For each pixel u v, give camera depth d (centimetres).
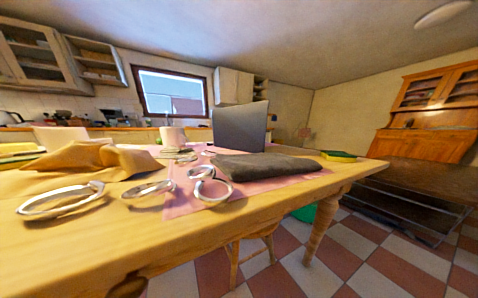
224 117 53.2
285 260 61.8
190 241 11.8
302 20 117.6
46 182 20.6
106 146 27.8
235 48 158.9
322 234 48.8
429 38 141.5
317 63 196.1
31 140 114.6
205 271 57.1
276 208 16.6
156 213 14.3
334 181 22.9
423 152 179.9
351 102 270.3
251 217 14.8
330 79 261.0
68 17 114.2
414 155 187.4
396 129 197.2
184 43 149.4
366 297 48.3
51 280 8.0
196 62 192.8
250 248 67.9
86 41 131.2
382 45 153.4
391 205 86.3
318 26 124.6
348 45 153.3
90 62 140.2
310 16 113.4
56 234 11.5
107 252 9.8
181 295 48.9
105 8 105.6
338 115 295.2
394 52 167.7
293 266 59.1
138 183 22.0
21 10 107.3
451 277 54.7
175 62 185.7
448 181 76.8
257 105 40.6
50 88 128.3
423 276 55.1
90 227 12.3
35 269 8.6
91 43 134.3
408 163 115.6
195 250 17.6
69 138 42.9
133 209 15.0
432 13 106.9
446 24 122.3
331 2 100.7
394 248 67.9
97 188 16.8
